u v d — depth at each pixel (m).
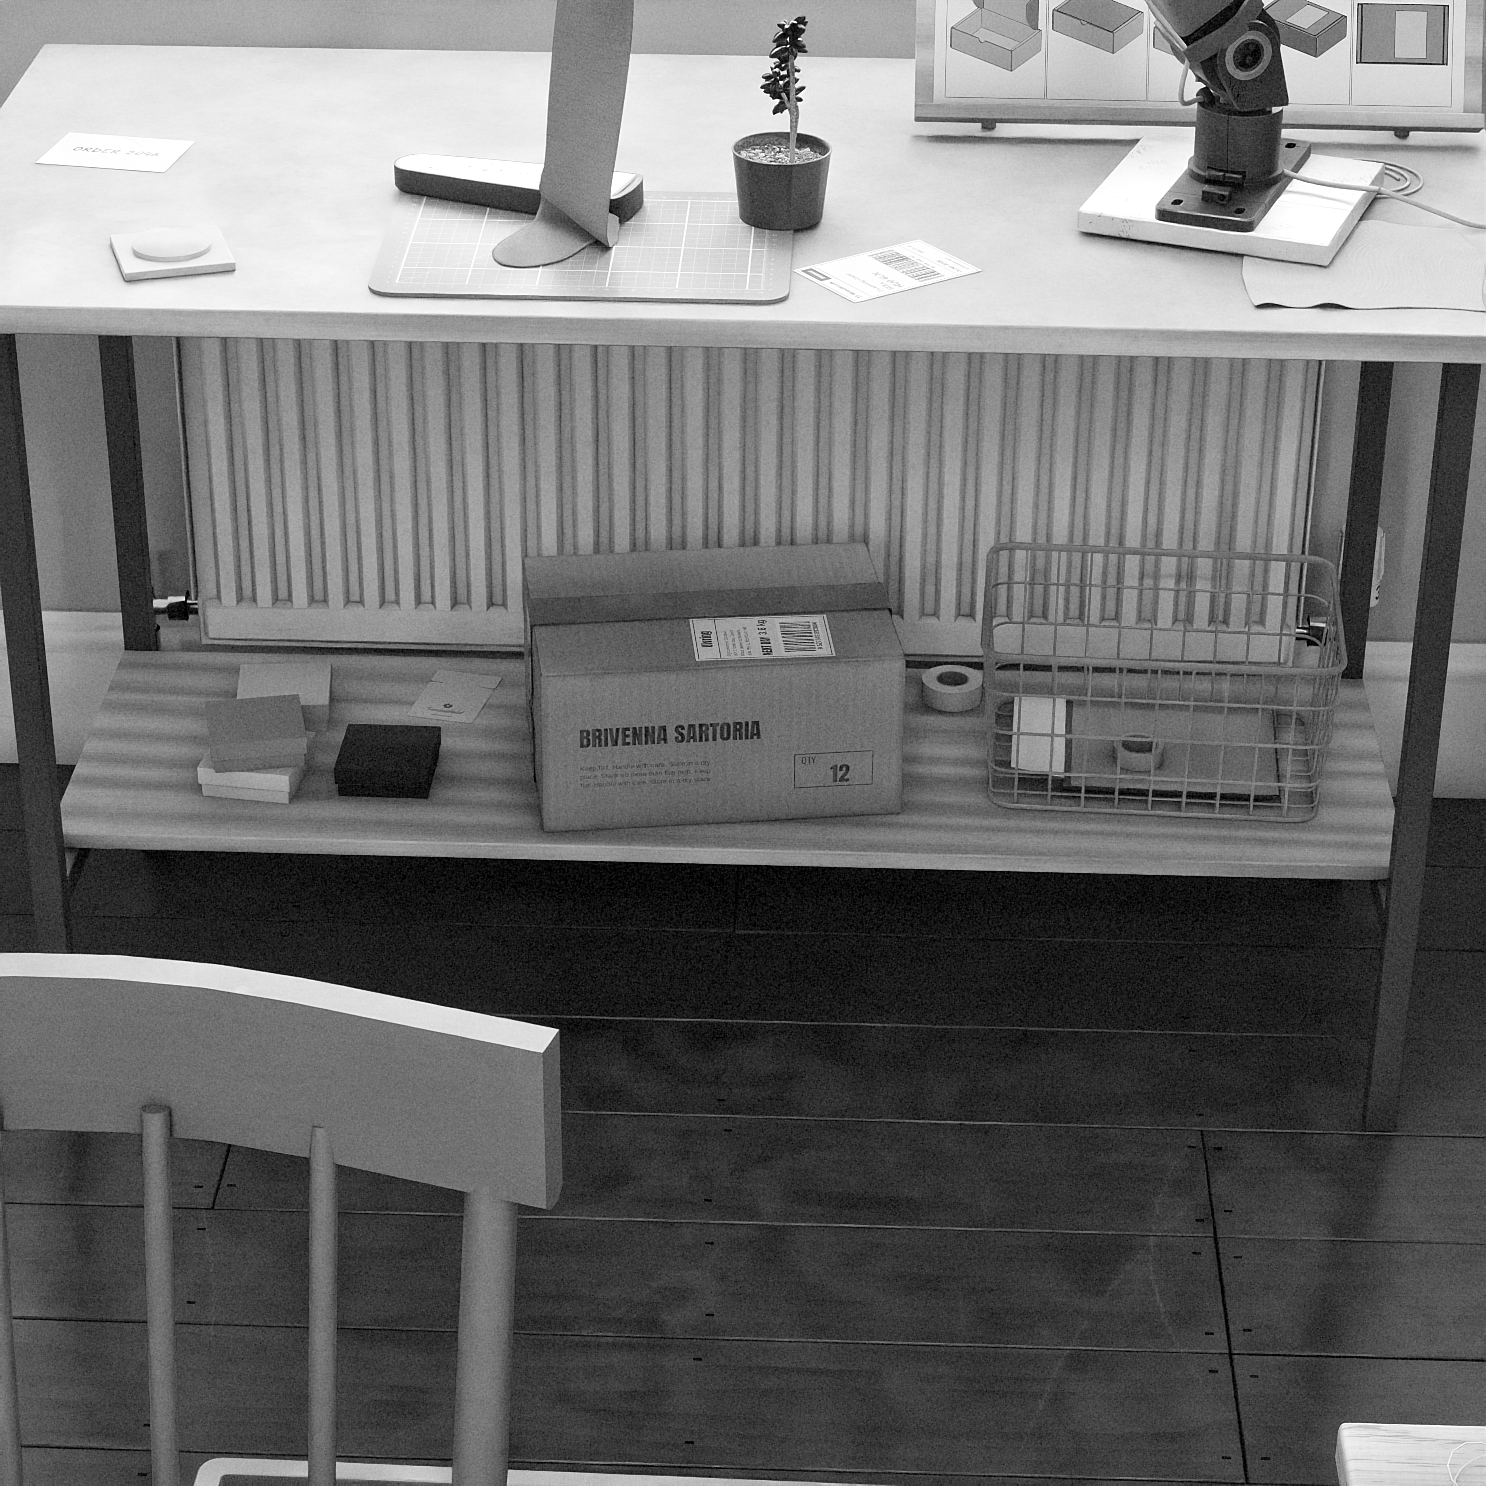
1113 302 2.545
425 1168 1.474
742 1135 2.964
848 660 2.924
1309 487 3.242
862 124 2.882
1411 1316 2.756
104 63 3.008
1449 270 2.604
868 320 2.512
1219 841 2.964
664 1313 2.754
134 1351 2.709
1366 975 3.188
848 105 2.923
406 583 3.316
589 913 3.272
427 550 3.308
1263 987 3.169
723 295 2.542
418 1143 1.469
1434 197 2.741
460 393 3.229
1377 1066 2.942
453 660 3.242
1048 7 2.852
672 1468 2.595
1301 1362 2.706
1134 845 2.958
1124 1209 2.877
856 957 3.209
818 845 2.954
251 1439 2.620
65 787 3.472
